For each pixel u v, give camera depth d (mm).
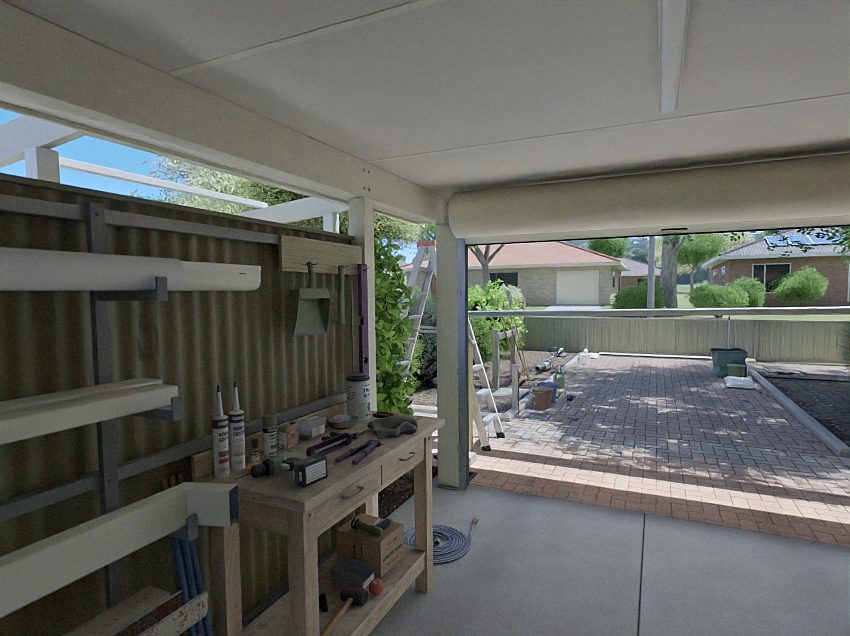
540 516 3322
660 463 4321
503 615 2308
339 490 1682
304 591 1604
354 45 1428
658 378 8520
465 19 1297
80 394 1267
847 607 2344
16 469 1298
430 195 3447
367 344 2639
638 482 3899
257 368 2062
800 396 6795
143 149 2245
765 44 1443
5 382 1275
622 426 5515
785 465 4244
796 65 1580
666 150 2524
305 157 2223
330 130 2170
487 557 2814
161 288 1298
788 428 5375
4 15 1197
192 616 1398
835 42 1435
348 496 1791
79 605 1450
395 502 3469
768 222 2865
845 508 3408
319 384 2467
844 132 2260
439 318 3783
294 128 2139
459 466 3784
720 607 2352
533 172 2965
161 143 2206
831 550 2857
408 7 1237
